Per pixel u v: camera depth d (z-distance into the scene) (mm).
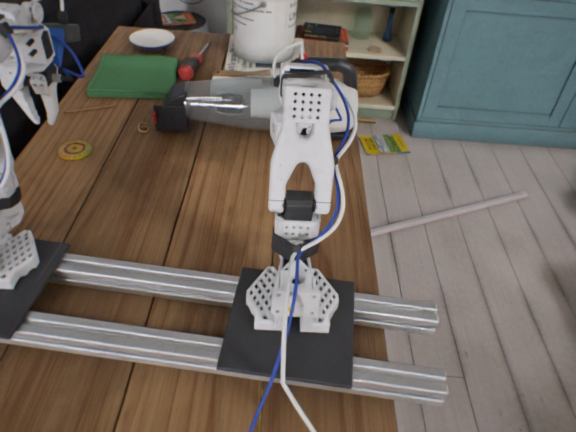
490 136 2380
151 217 751
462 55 2134
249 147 909
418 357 1472
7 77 661
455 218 1963
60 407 522
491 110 2303
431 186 2112
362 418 534
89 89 1001
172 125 916
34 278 603
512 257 1818
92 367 559
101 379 548
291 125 514
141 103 1002
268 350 548
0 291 585
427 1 2292
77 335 554
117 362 565
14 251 613
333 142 940
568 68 2158
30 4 617
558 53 2115
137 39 1200
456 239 1871
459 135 2381
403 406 1352
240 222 755
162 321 611
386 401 551
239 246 717
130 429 509
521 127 2351
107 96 1008
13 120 1029
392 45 2388
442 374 547
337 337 567
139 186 804
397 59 2301
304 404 542
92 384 543
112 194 785
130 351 551
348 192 828
